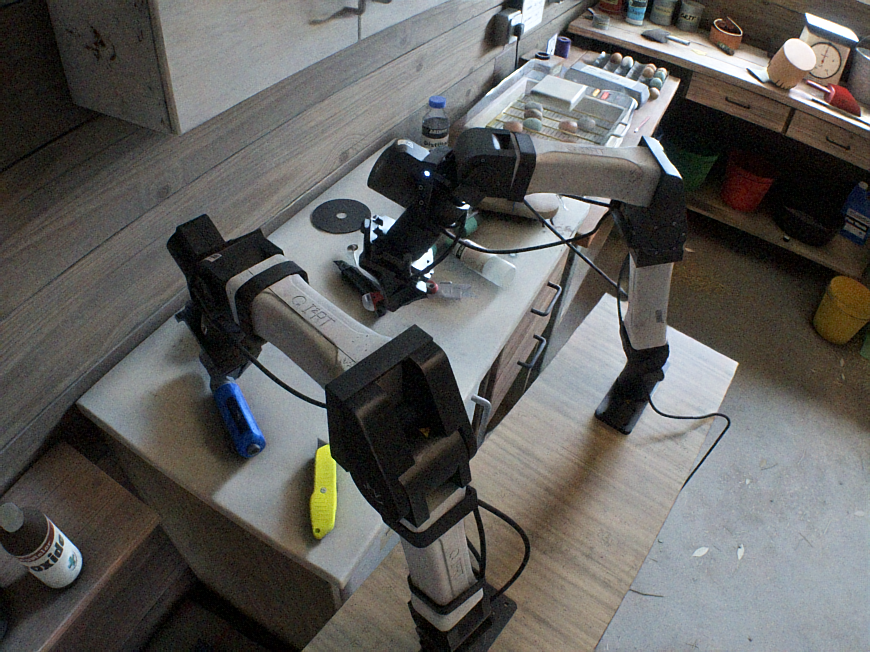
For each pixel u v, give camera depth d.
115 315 0.892
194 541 1.114
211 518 0.893
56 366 0.815
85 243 0.781
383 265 0.756
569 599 0.767
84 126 0.698
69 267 0.775
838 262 2.466
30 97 0.608
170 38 0.529
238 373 0.751
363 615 0.739
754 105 2.173
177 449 0.830
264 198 1.123
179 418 0.867
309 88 1.096
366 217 1.235
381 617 0.738
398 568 0.787
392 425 0.428
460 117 1.809
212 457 0.826
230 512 0.771
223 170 0.986
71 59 0.608
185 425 0.859
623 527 0.846
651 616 1.557
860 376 2.248
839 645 1.473
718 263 2.697
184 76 0.568
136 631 1.274
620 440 0.954
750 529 1.753
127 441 0.832
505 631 0.734
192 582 1.447
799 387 2.185
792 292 2.596
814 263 2.778
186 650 1.326
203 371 0.932
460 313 1.059
